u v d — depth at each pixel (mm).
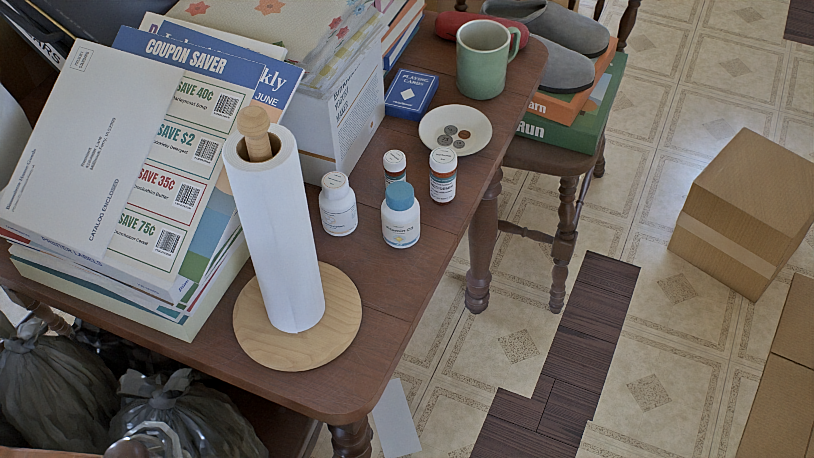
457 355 1775
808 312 1819
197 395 976
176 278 860
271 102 883
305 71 917
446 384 1729
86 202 896
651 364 1750
